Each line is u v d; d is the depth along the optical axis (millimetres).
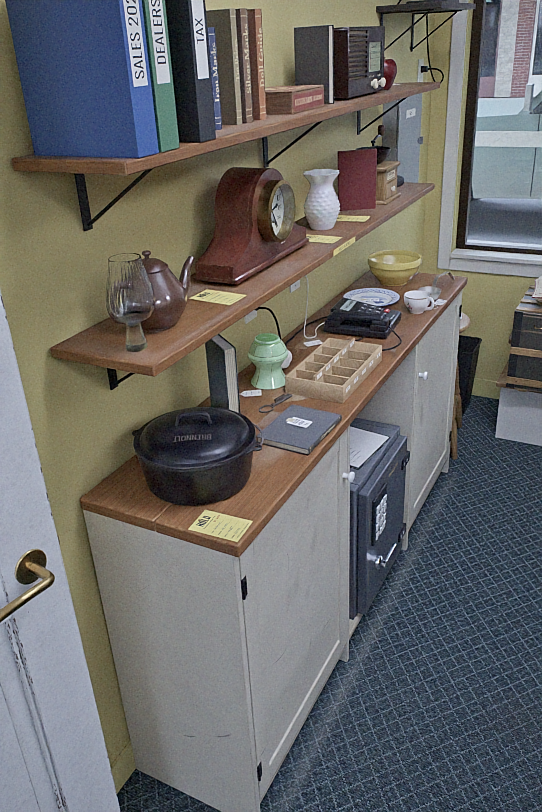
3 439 1065
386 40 2667
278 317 2256
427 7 2440
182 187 1677
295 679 1832
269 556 1540
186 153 1231
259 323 2147
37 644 1221
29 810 1314
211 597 1454
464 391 3538
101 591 1636
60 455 1461
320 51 1819
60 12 1073
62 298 1388
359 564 2164
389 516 2296
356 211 2288
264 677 1637
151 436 1483
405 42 2853
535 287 3113
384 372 2004
